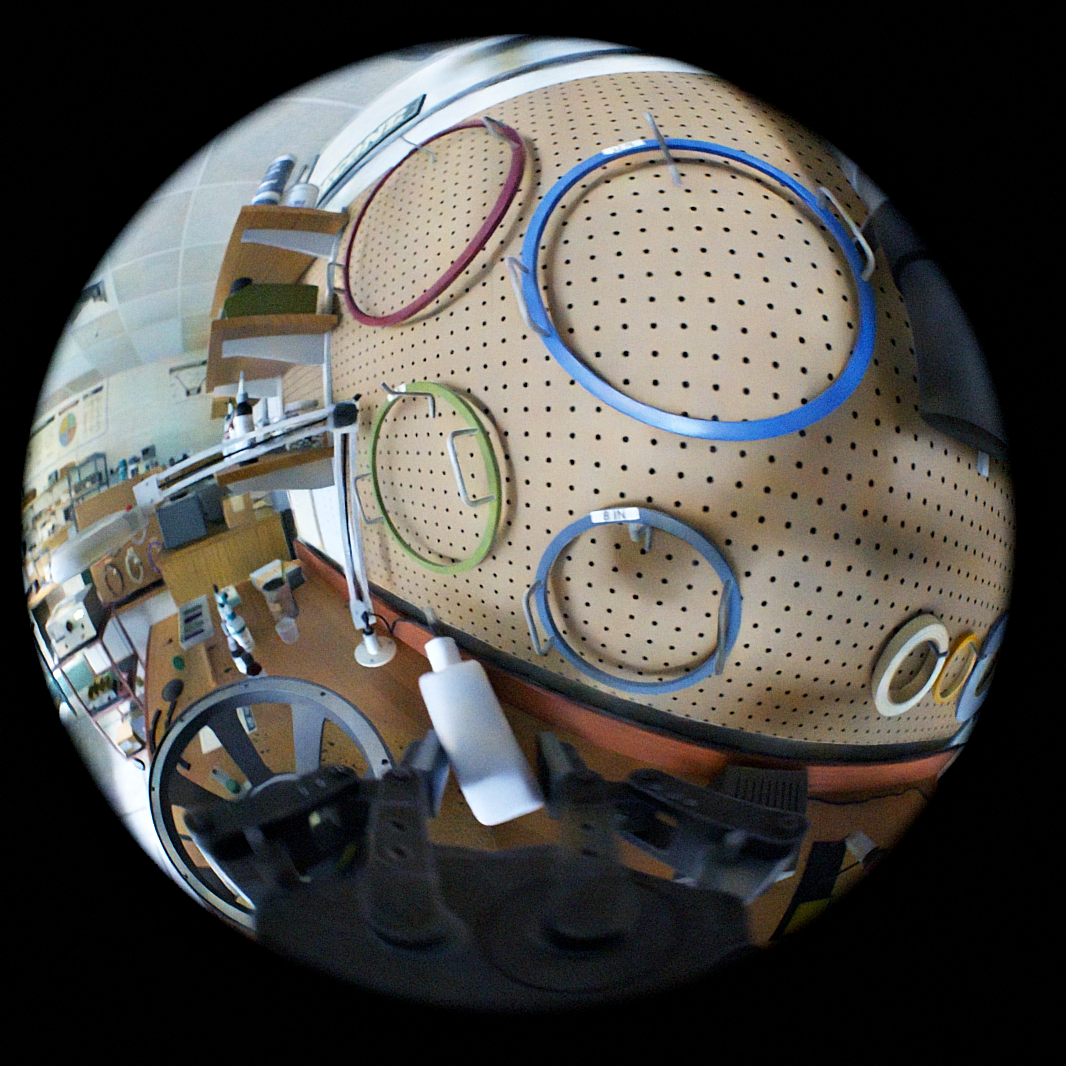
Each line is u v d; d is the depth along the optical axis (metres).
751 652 0.233
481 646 0.510
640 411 0.207
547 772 0.083
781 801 0.148
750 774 0.201
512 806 0.077
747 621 0.231
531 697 0.407
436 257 0.289
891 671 0.107
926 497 0.090
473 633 0.468
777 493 0.191
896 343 0.072
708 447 0.215
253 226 0.211
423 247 0.293
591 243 0.199
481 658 0.450
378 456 0.472
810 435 0.160
